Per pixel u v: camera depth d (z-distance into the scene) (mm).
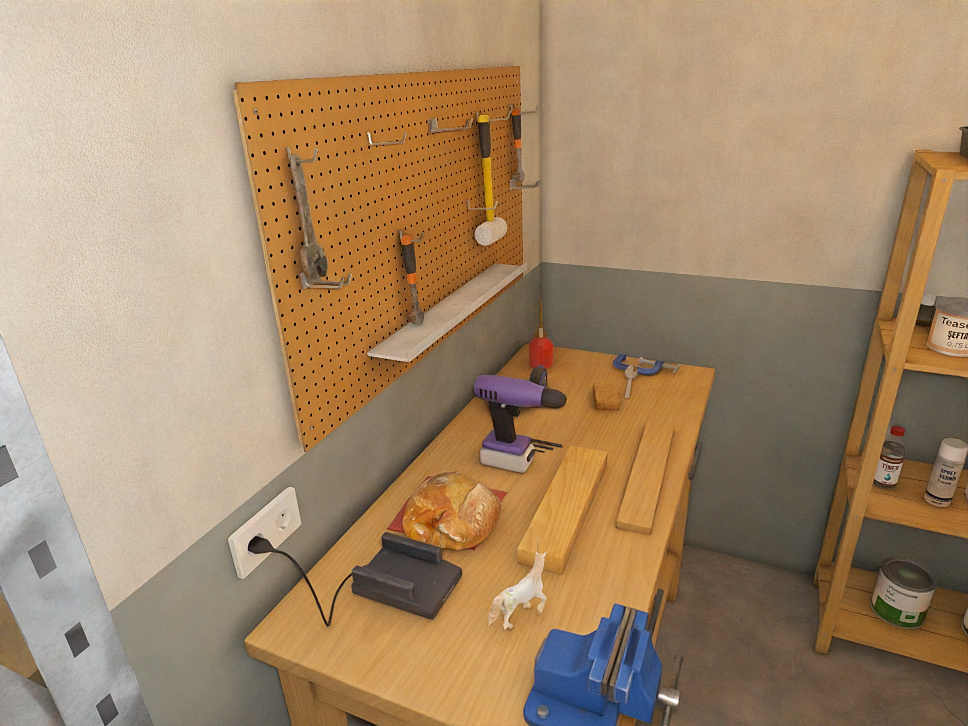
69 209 738
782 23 1717
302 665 1039
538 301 2315
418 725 969
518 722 931
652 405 1760
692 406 1747
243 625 1113
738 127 1859
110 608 864
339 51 1129
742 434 2238
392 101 1257
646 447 1540
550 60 1997
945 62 1612
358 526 1343
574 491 1361
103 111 758
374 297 1297
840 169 1797
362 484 1402
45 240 719
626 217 2098
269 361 1078
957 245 1757
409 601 1111
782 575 2355
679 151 1951
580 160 2084
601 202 2112
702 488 2390
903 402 1978
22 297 705
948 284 1803
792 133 1810
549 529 1254
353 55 1165
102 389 808
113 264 798
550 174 2144
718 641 2102
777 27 1725
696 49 1823
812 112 1770
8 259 687
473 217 1666
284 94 989
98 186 766
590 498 1365
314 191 1085
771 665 2012
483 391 1446
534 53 1948
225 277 965
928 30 1600
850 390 2028
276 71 1000
